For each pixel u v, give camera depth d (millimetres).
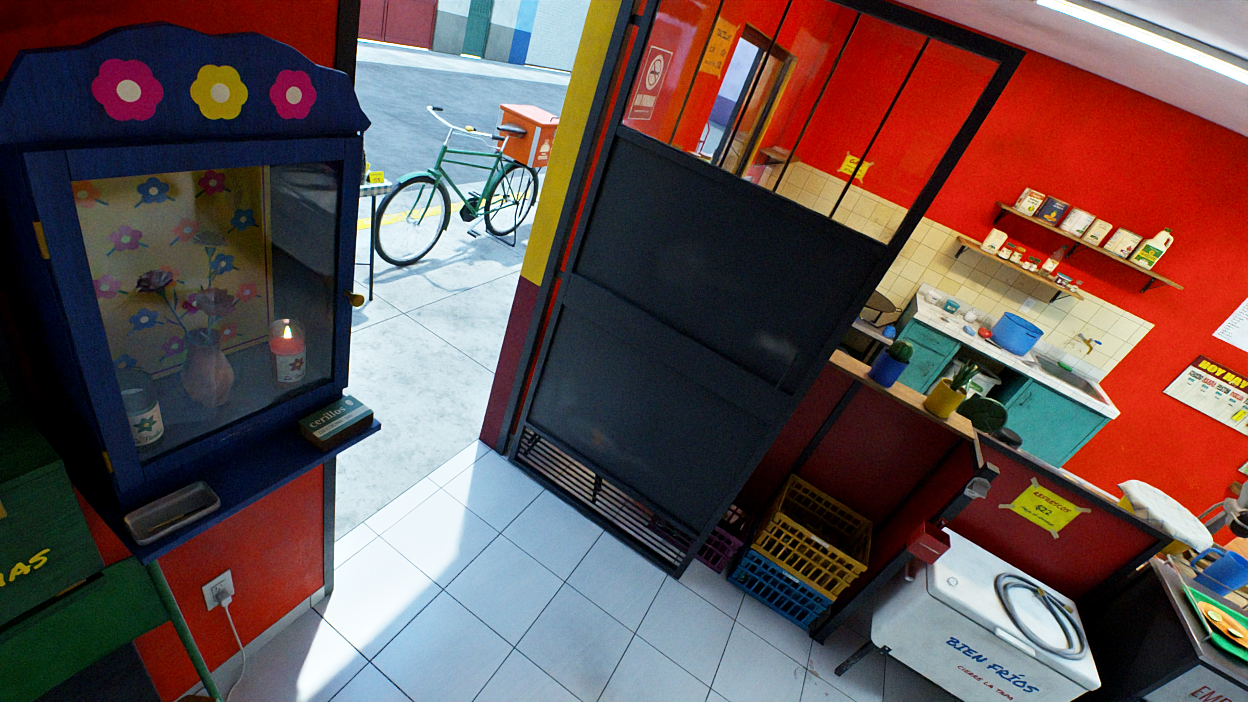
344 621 1706
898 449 2129
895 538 2067
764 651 2113
